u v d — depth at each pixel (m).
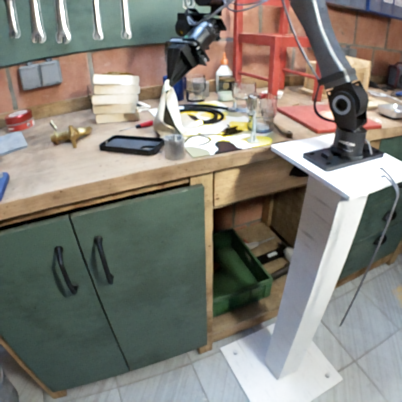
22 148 0.734
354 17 1.271
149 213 0.676
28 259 0.606
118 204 0.639
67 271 0.666
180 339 1.006
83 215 0.610
